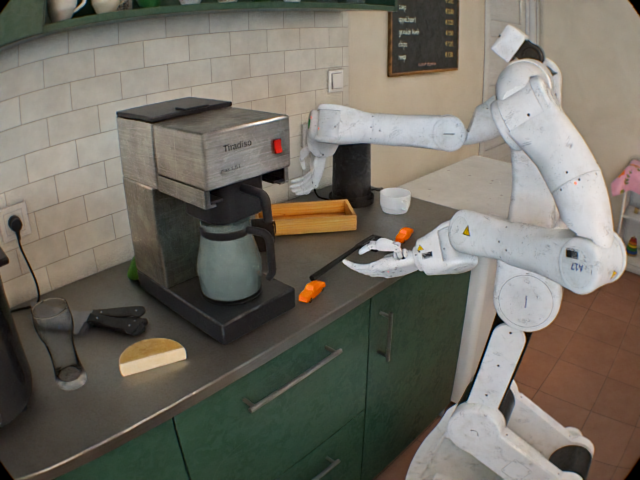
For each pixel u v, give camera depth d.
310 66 1.737
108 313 1.097
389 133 1.243
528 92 0.733
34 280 1.148
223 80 1.484
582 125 3.351
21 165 1.085
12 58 0.970
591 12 2.950
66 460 0.710
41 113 1.089
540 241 0.783
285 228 1.539
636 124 3.016
